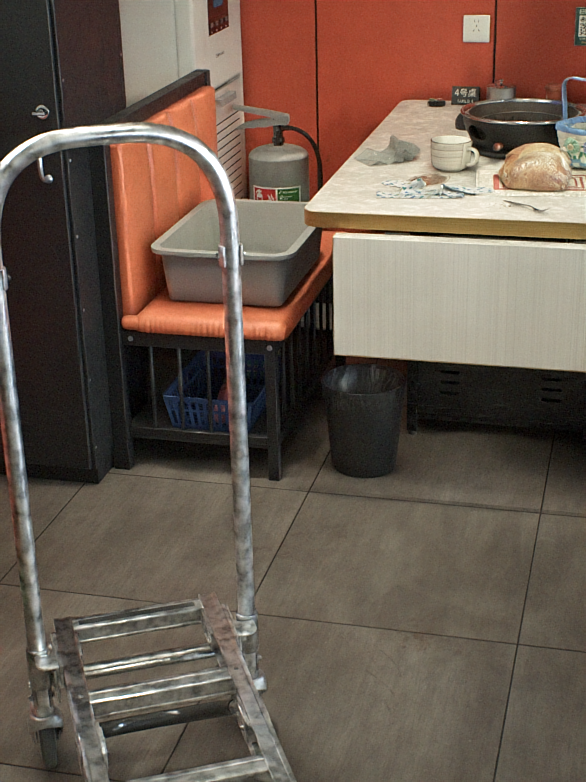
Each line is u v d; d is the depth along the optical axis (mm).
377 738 2570
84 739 2149
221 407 3653
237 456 2330
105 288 3468
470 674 2755
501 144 3663
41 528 3373
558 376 3660
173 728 2613
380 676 2756
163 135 2086
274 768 2072
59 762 2526
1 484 3606
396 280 3208
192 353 4178
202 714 2437
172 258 3477
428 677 2749
